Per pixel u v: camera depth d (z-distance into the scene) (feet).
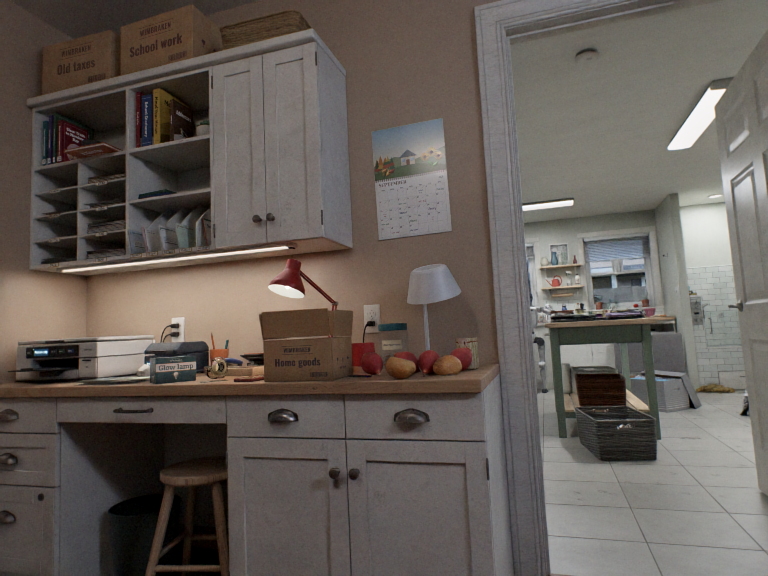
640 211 23.834
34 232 7.399
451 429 4.495
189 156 7.181
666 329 22.608
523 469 5.947
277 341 5.134
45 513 5.821
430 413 4.563
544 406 18.100
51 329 7.609
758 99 7.203
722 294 22.513
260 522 5.018
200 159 7.321
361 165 6.939
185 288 7.662
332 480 4.796
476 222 6.396
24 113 7.461
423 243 6.585
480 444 4.409
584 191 19.810
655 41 9.317
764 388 7.833
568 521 7.539
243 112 6.452
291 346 5.085
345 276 6.882
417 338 6.510
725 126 8.622
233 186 6.410
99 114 7.758
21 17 7.530
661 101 11.913
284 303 7.132
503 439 5.933
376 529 4.657
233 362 6.898
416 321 6.532
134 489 6.892
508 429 6.019
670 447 11.536
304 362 5.031
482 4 6.596
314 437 4.887
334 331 5.003
